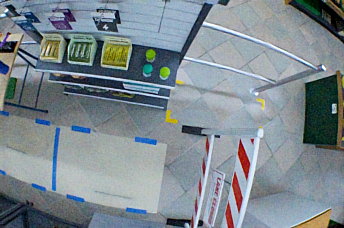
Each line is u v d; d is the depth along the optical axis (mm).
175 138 1765
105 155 1667
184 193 1753
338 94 1411
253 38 894
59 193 1576
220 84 1851
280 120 1938
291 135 1954
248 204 1702
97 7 592
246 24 1944
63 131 1619
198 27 758
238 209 835
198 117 1804
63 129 1620
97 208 1628
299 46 2061
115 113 1703
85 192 1618
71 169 1612
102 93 1567
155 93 1295
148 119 1740
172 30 852
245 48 1919
